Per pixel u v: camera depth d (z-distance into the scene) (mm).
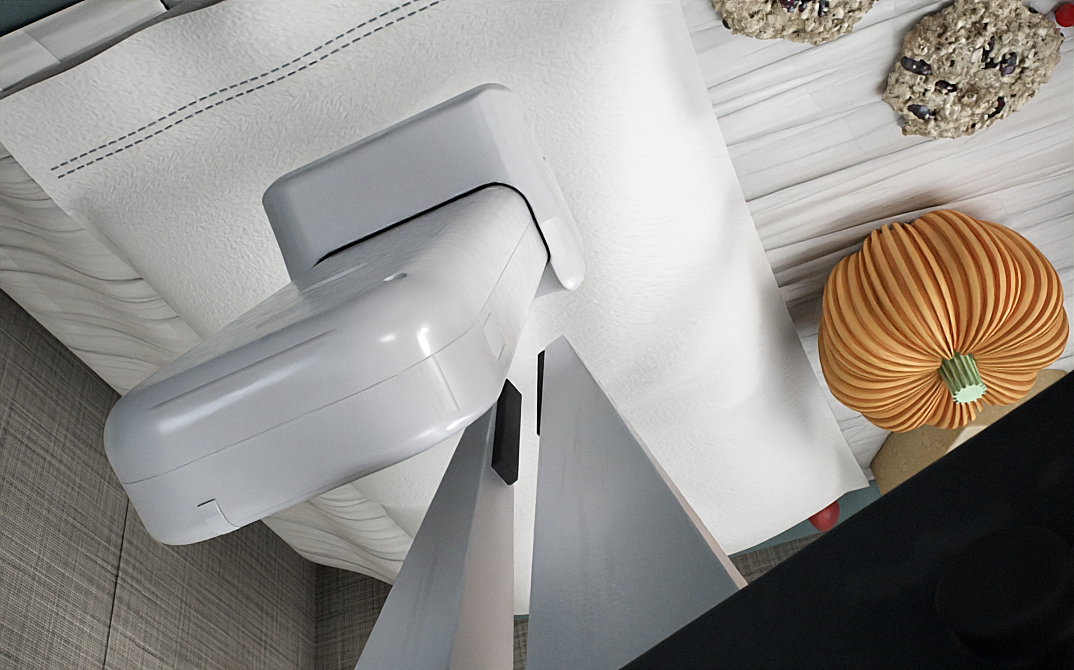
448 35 422
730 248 495
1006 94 485
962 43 461
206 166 443
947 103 482
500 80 414
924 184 537
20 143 444
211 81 431
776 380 563
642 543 107
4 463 665
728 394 531
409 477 543
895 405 540
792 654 54
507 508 157
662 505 110
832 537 59
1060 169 541
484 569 137
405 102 418
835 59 475
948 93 480
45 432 711
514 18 415
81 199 461
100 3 414
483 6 419
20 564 650
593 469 130
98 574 715
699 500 588
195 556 831
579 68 409
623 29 407
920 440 660
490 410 181
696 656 59
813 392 621
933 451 646
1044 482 52
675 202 452
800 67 476
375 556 748
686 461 564
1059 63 492
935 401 545
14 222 526
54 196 461
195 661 787
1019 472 53
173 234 448
